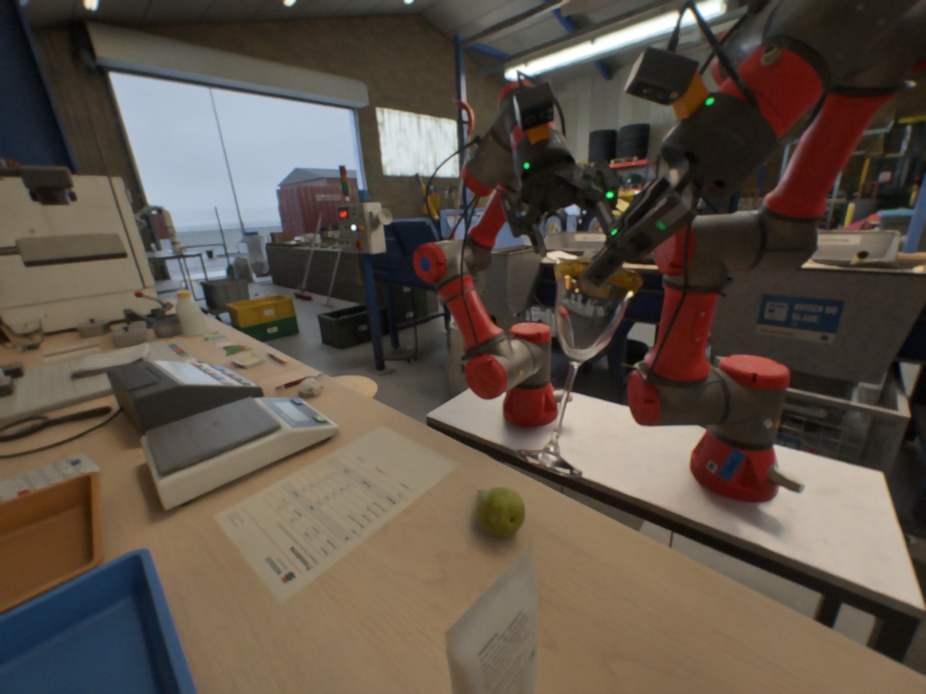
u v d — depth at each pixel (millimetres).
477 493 565
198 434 637
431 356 3625
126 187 8937
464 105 2318
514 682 242
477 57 15703
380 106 13208
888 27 268
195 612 414
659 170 15038
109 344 1389
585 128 16518
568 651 359
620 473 676
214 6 8729
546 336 799
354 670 353
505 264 2077
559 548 467
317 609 410
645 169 15365
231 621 402
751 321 1397
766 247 470
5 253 800
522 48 14747
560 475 705
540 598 409
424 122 14756
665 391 568
